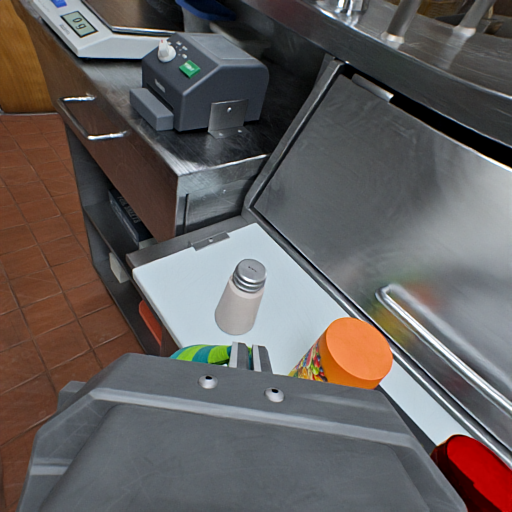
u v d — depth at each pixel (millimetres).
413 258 445
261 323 451
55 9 676
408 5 447
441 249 426
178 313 432
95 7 664
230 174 539
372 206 475
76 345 1312
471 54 491
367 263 481
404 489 77
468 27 584
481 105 394
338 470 79
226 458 76
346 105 493
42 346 1281
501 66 461
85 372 1253
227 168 524
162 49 514
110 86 600
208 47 543
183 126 533
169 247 535
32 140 2107
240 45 941
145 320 1227
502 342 395
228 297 386
